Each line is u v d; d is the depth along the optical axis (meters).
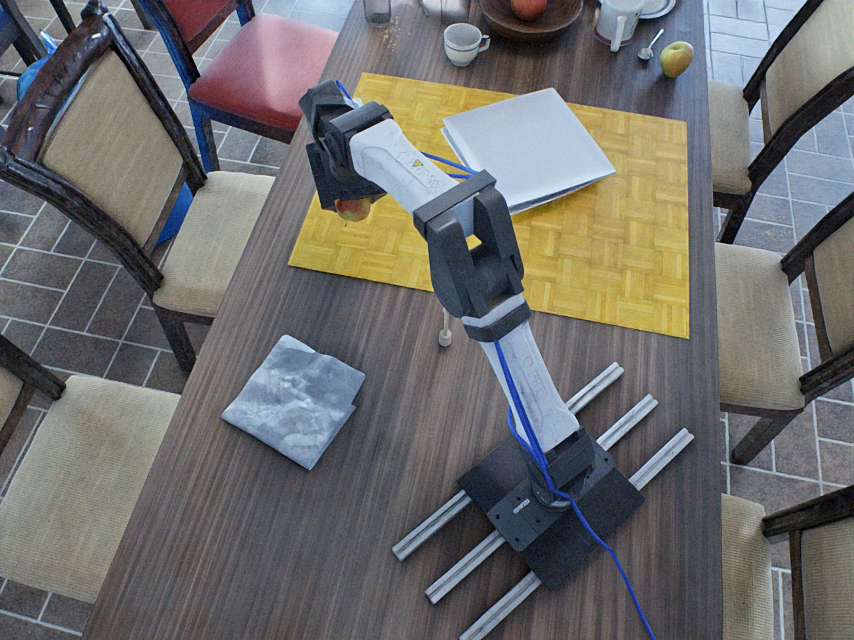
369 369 0.975
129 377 1.794
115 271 1.977
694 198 1.150
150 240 1.354
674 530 0.855
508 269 0.668
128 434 1.215
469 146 1.174
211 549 0.841
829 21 1.373
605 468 0.861
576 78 1.313
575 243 1.096
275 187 1.159
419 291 1.047
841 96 1.278
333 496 0.878
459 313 0.671
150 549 0.840
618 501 0.849
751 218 2.093
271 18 1.861
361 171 0.738
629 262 1.076
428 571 0.829
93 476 1.174
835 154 2.246
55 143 1.084
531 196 1.105
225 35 2.566
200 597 0.811
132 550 0.839
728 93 1.706
